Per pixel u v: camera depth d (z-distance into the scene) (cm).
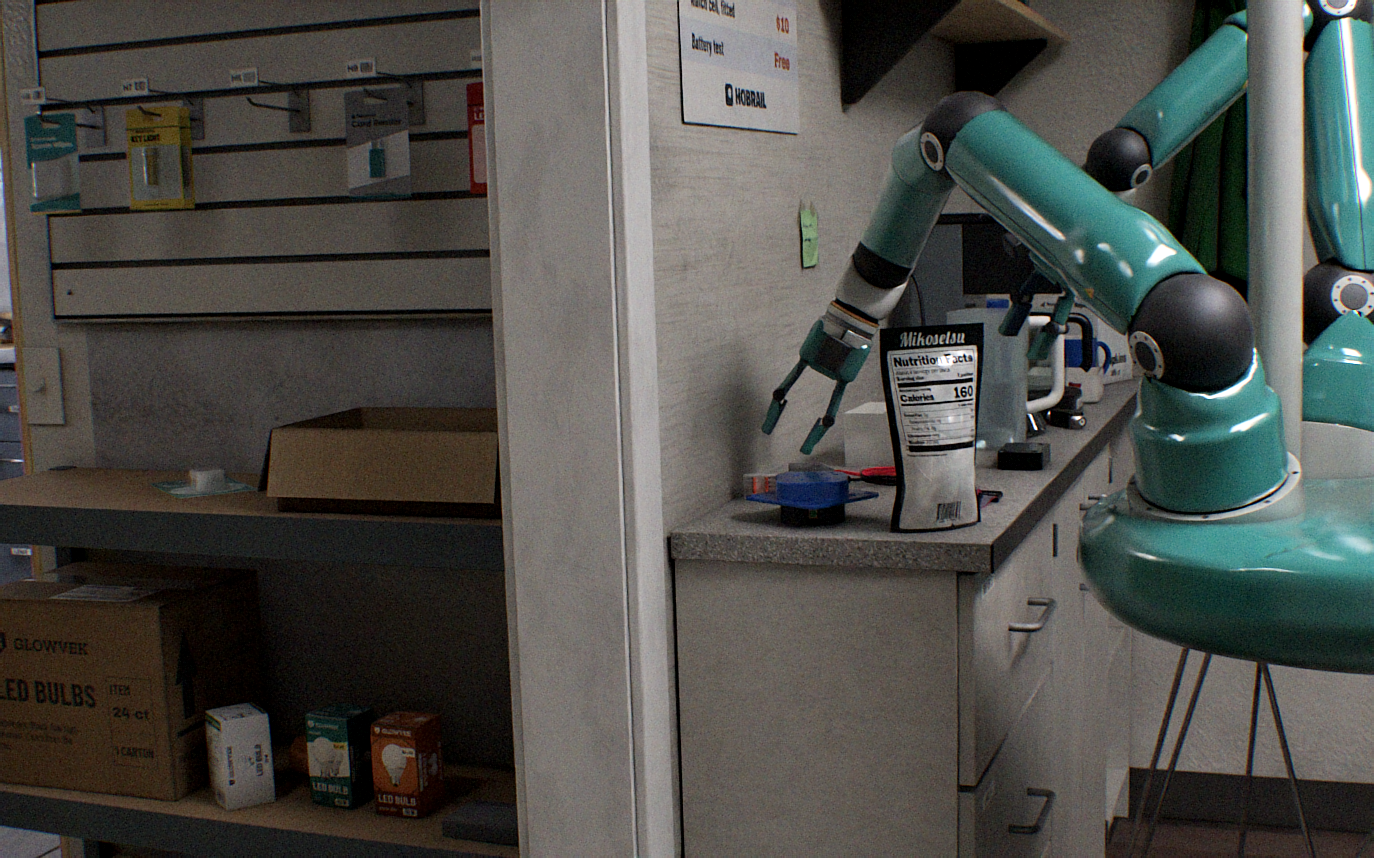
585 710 174.3
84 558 245.9
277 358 230.2
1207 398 143.6
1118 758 334.8
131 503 210.4
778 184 216.4
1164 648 331.1
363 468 195.6
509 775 221.5
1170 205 308.1
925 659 174.4
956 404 176.5
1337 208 173.9
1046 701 218.9
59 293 239.8
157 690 212.2
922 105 291.8
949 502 175.8
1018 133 160.1
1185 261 146.8
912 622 174.3
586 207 166.8
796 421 225.2
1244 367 144.8
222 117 226.2
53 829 216.3
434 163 215.8
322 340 227.2
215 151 228.4
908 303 283.7
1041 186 154.9
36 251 242.5
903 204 178.9
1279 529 143.1
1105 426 254.3
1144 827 330.4
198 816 208.2
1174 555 143.4
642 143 169.5
